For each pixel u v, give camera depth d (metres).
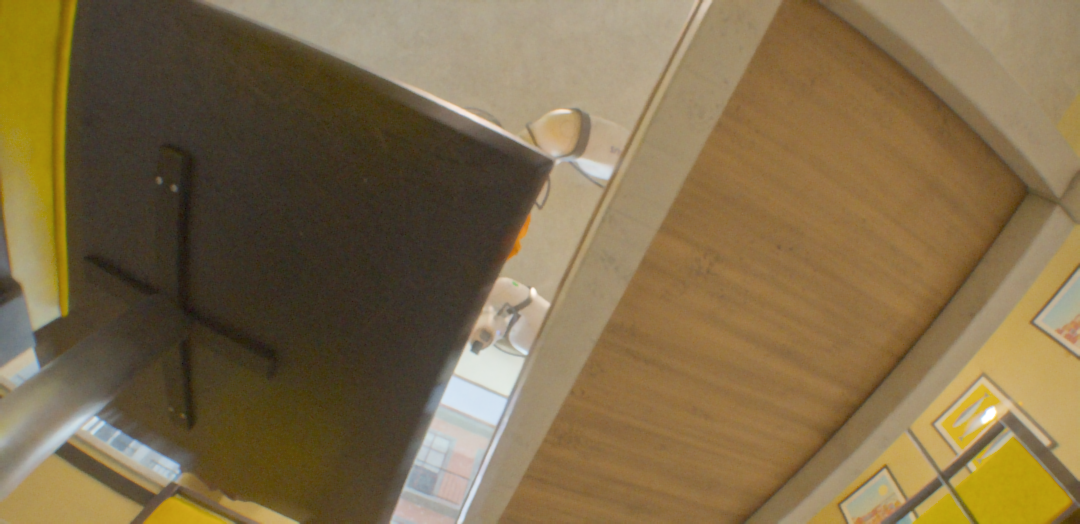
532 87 2.154
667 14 1.949
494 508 0.397
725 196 0.279
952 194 0.269
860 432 0.361
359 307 0.462
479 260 0.434
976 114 0.216
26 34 0.072
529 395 0.323
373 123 0.360
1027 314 1.991
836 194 0.275
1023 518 0.629
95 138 0.338
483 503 0.394
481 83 2.137
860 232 0.289
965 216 0.277
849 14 0.202
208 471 0.640
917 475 2.294
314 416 0.553
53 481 0.841
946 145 0.251
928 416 2.396
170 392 0.525
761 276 0.309
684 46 0.212
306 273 0.439
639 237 0.258
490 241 0.423
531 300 0.903
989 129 0.222
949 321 0.308
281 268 0.435
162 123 0.341
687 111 0.220
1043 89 1.950
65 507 0.824
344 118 0.356
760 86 0.241
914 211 0.278
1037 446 0.648
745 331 0.334
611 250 0.263
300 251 0.425
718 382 0.360
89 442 0.984
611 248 0.262
